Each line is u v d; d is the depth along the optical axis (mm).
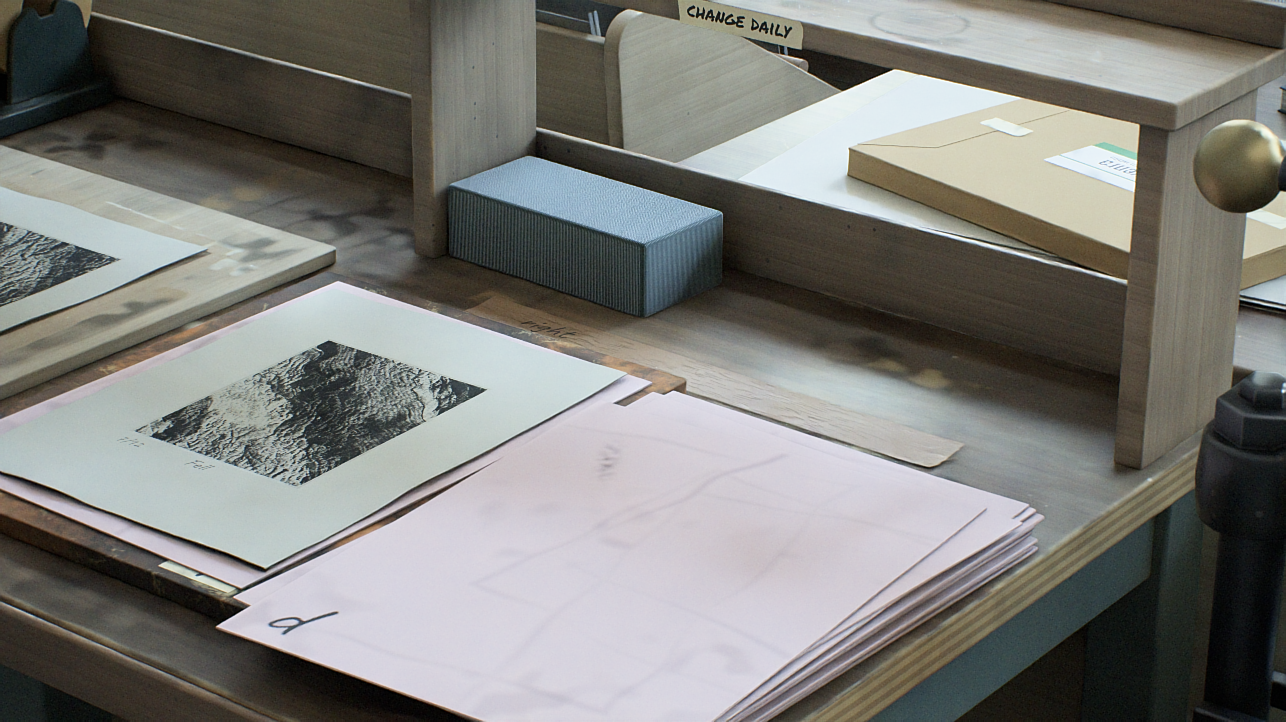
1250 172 1679
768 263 2344
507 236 2340
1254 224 2376
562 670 1696
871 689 1767
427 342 2176
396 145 2559
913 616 1805
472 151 2390
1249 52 2007
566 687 1678
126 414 2055
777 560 1825
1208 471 1811
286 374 2123
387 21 2930
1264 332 2258
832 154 2607
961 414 2113
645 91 2788
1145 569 2115
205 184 2546
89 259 2342
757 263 2351
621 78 2752
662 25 2784
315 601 1771
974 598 1854
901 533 1861
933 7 2101
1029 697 2288
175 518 1905
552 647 1721
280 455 1996
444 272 2360
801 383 2162
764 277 2352
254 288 2308
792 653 1716
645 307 2269
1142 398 2008
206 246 2374
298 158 2610
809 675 1728
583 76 2797
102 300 2268
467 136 2380
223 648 1787
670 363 2193
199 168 2584
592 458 1960
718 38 2862
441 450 2004
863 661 1778
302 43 3028
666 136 2833
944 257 2236
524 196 2343
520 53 2409
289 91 2620
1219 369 2090
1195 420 2079
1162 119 1912
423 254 2391
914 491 1917
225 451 2002
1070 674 2256
